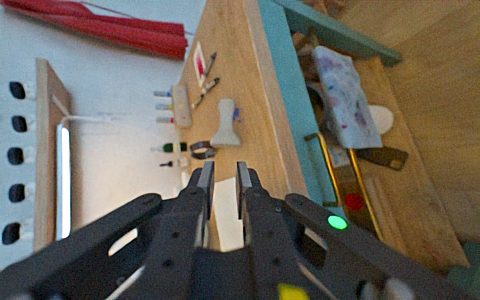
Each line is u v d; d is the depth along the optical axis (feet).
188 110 1.943
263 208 0.241
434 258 2.024
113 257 0.232
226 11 1.119
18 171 1.665
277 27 1.225
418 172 2.056
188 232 0.175
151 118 2.372
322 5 2.850
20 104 1.789
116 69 2.315
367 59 2.381
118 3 2.567
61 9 1.962
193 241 0.165
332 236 0.203
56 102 1.595
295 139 1.014
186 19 3.115
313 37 1.581
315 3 2.946
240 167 0.372
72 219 1.751
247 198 0.261
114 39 2.260
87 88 2.099
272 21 1.212
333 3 3.116
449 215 2.382
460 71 2.221
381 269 0.168
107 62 2.283
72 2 2.077
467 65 2.180
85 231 0.192
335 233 0.205
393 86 2.730
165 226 0.181
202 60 1.518
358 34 1.997
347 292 0.199
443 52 2.318
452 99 2.281
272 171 0.861
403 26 2.604
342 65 1.627
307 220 0.229
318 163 1.061
